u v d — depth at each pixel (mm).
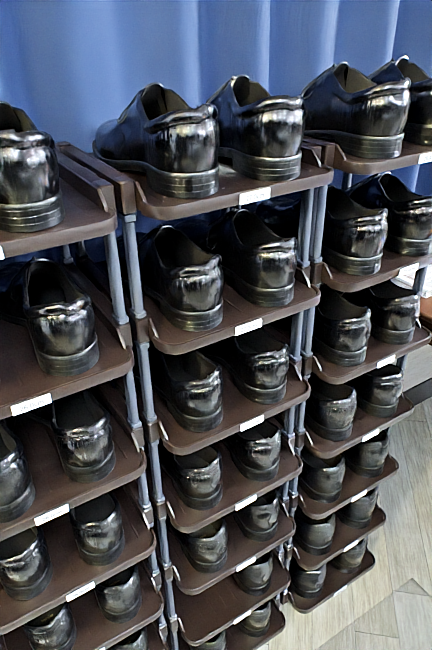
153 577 963
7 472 626
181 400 767
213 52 910
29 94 787
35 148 487
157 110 680
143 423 797
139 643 969
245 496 913
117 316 668
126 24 792
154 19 794
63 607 839
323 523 1252
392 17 997
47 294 765
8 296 700
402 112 703
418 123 790
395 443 1808
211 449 909
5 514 651
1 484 624
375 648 1235
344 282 801
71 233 517
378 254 822
